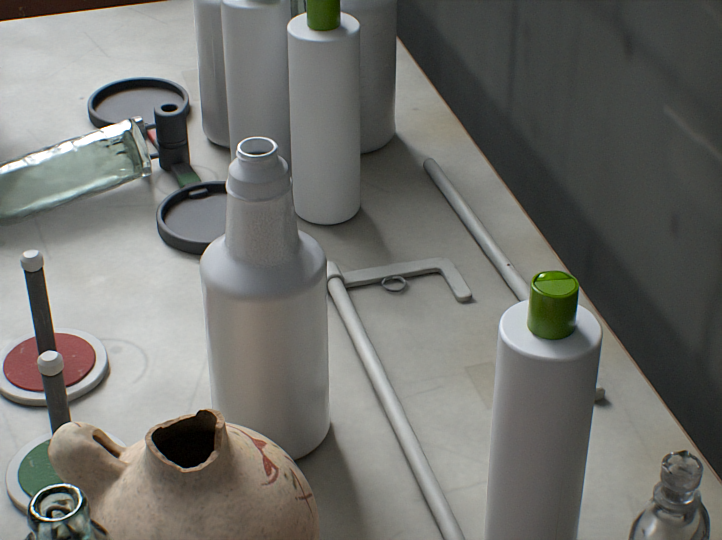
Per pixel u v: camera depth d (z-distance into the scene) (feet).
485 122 4.632
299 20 3.805
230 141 4.212
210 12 4.136
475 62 4.626
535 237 4.012
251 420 3.127
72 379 3.440
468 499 3.139
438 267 3.851
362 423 3.351
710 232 3.246
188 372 3.509
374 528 3.065
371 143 4.359
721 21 3.033
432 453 3.264
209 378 3.196
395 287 3.810
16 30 5.145
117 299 3.764
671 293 3.500
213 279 2.960
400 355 3.566
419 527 3.067
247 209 2.877
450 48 4.852
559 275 2.641
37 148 4.431
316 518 2.780
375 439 3.304
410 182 4.261
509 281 3.787
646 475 3.202
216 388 3.147
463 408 3.396
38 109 4.644
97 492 2.734
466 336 3.631
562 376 2.619
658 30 3.325
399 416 3.291
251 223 2.891
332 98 3.806
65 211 4.126
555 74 3.984
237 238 2.926
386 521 3.082
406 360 3.549
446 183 4.178
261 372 3.039
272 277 2.934
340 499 3.139
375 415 3.375
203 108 4.393
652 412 3.383
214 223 4.043
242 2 3.903
